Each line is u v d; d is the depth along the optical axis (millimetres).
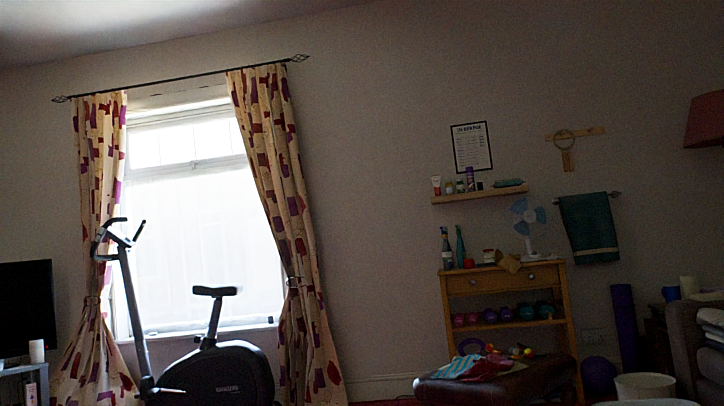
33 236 3993
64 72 4043
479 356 2302
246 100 3611
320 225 3642
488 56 3532
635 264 3300
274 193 3595
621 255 3316
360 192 3611
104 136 3774
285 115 3570
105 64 3992
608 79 3399
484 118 3509
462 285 3121
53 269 3948
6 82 4119
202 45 3874
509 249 3428
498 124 3492
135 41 3879
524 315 3095
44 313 3700
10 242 4021
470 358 2270
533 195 3224
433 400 2158
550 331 3354
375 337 3530
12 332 3561
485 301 3431
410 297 3510
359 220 3600
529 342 3370
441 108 3560
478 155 3487
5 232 4034
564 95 3436
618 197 3342
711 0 3331
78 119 3852
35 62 4053
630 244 3312
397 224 3556
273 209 3573
